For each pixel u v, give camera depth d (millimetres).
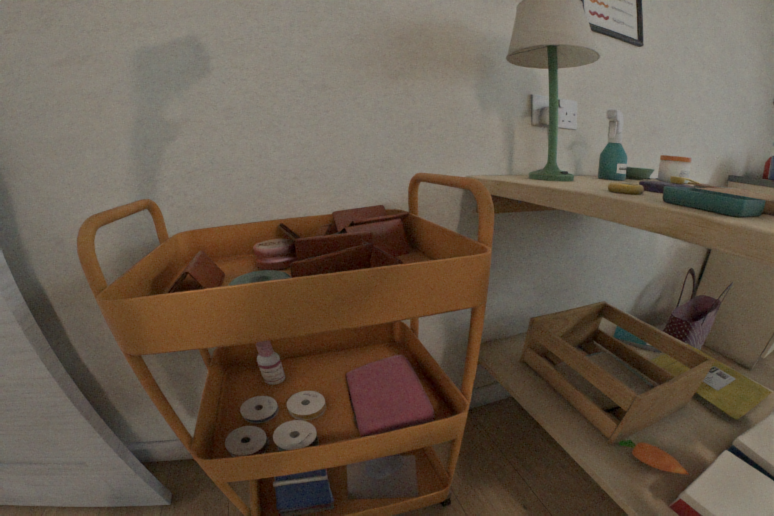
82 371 631
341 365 679
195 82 480
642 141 783
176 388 717
